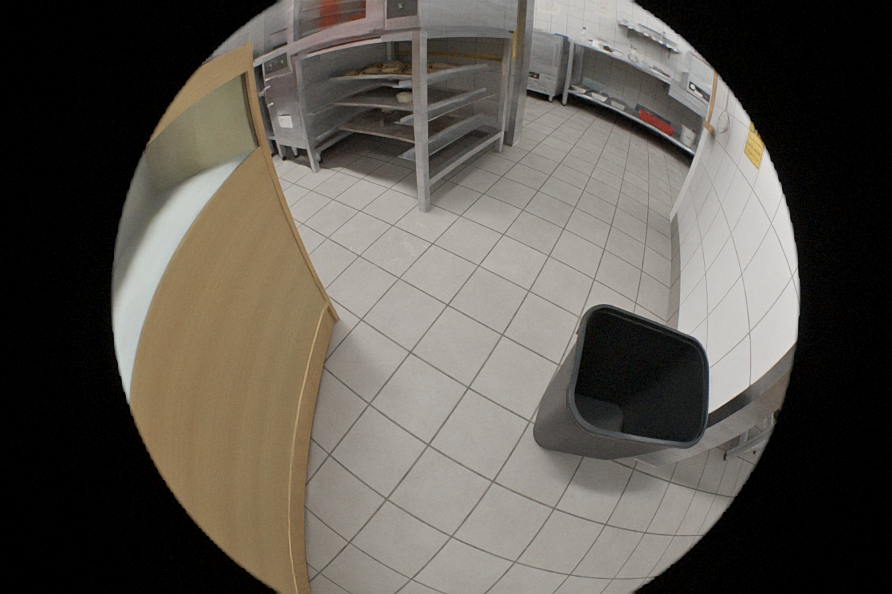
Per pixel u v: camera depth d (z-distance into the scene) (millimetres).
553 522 576
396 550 525
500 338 913
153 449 126
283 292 589
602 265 1104
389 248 1120
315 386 775
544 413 640
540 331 929
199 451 245
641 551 434
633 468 645
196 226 283
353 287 1011
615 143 1938
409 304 977
